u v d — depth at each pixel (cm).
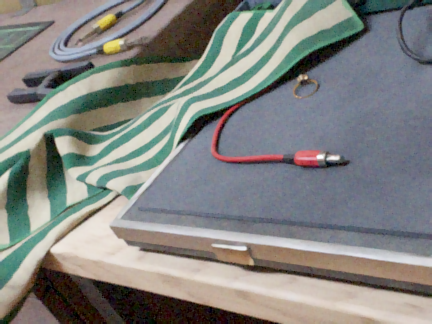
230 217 39.2
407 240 31.7
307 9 52.1
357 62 47.5
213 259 41.9
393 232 32.2
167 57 73.8
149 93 70.5
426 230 31.1
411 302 32.5
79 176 57.6
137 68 69.9
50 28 94.7
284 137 43.5
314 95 46.3
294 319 37.7
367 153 38.0
